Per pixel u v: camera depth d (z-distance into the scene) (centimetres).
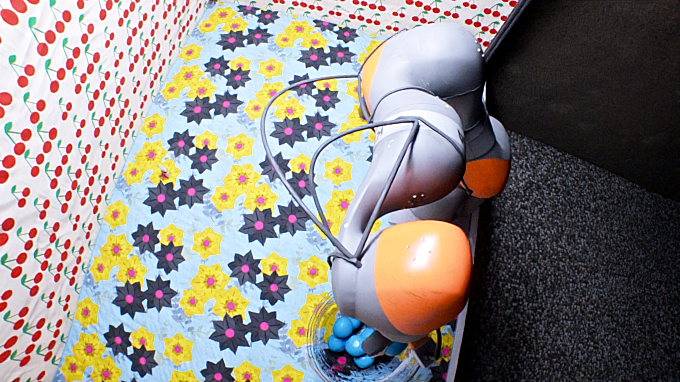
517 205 218.9
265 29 143.9
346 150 130.5
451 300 33.9
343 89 138.9
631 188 243.6
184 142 122.4
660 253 228.5
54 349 87.8
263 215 118.4
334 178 126.3
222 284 109.2
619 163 228.6
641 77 150.3
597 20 131.2
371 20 144.3
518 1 113.5
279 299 110.5
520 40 161.1
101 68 87.2
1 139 59.6
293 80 137.1
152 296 104.0
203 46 136.9
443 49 53.9
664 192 242.7
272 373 102.6
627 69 149.5
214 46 137.6
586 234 221.1
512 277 202.6
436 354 45.9
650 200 244.2
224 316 106.1
